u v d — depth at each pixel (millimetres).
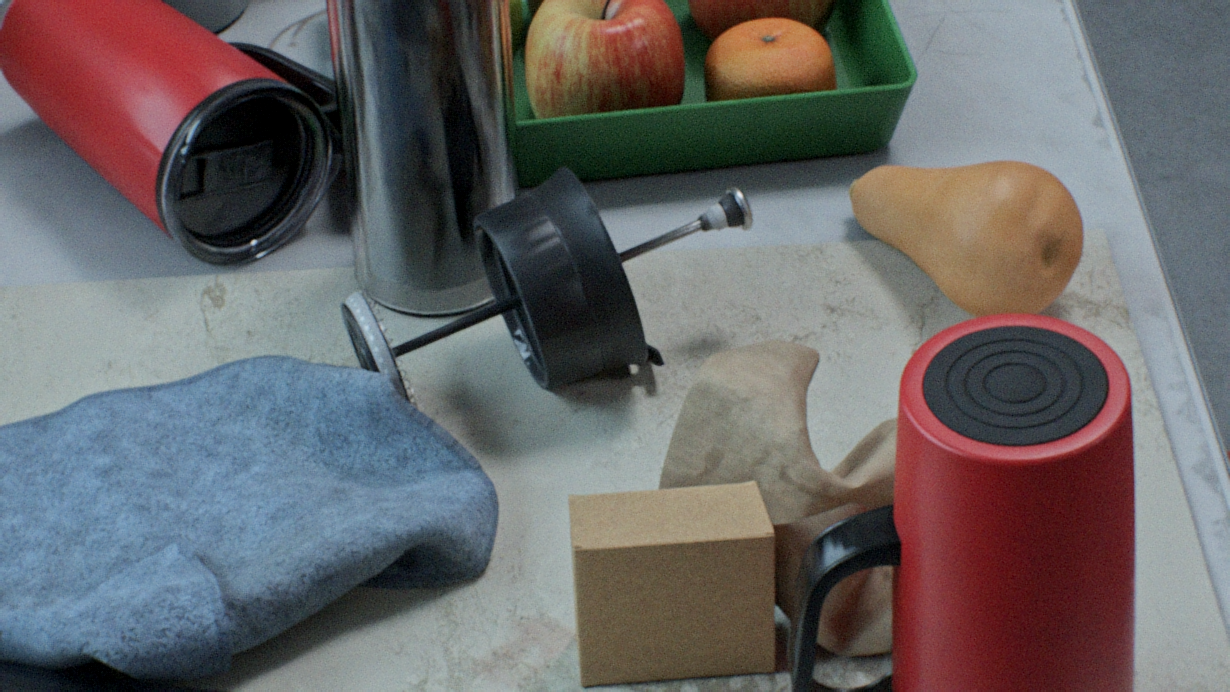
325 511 1044
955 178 1143
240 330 1171
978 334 878
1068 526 847
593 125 1218
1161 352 1145
